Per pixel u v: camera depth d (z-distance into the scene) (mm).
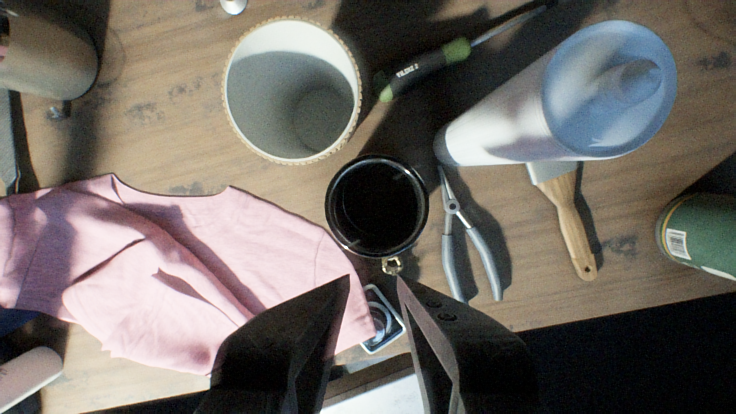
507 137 128
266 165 305
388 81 259
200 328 325
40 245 317
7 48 226
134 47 293
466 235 308
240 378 62
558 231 303
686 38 271
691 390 1258
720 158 285
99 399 358
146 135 306
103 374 352
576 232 292
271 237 314
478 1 274
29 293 317
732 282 303
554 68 97
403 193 304
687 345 1229
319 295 102
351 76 198
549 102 99
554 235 304
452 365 65
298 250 315
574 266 305
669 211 286
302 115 293
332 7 280
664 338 1228
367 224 310
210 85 295
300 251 315
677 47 272
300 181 306
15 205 304
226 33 287
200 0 284
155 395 353
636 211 296
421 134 294
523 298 315
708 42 271
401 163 222
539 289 313
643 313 1216
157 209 316
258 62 206
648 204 295
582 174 293
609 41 95
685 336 1223
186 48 291
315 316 82
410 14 278
